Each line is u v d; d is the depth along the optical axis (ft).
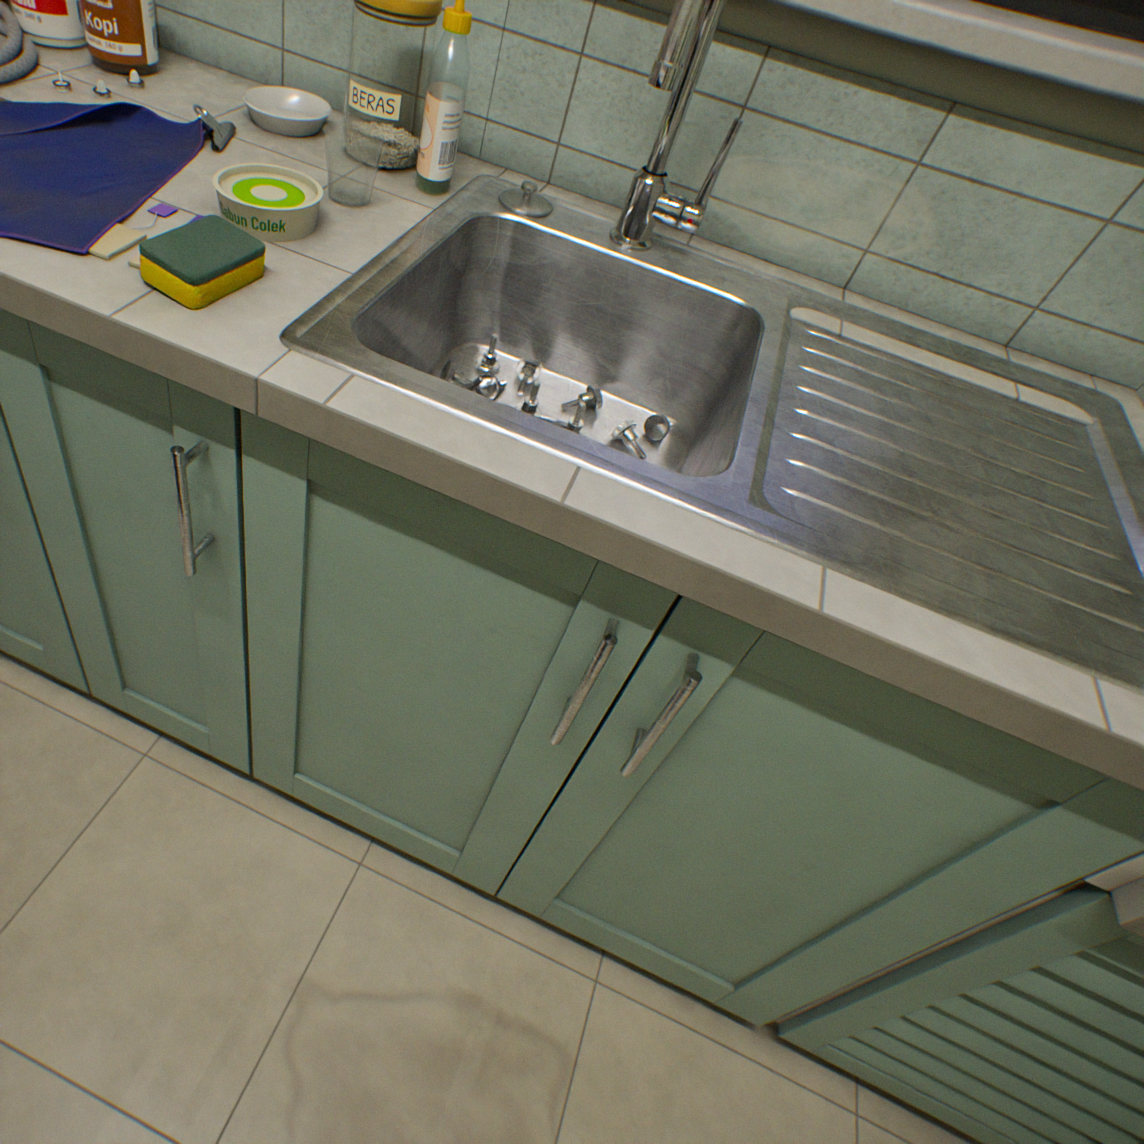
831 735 2.181
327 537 2.472
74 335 2.130
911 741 2.079
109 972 3.402
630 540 1.846
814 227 2.987
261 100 3.192
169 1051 3.249
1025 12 2.599
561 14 2.855
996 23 2.347
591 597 2.157
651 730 2.215
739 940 3.129
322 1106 3.218
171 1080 3.185
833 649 1.821
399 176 3.026
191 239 2.157
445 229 2.753
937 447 2.398
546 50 2.948
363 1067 3.336
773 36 2.680
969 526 2.135
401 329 2.630
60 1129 3.024
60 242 2.204
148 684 3.716
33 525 3.100
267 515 2.476
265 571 2.680
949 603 1.851
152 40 3.201
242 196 2.441
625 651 2.245
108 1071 3.168
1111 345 2.869
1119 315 2.802
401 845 3.729
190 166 2.744
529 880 3.445
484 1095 3.349
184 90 3.231
